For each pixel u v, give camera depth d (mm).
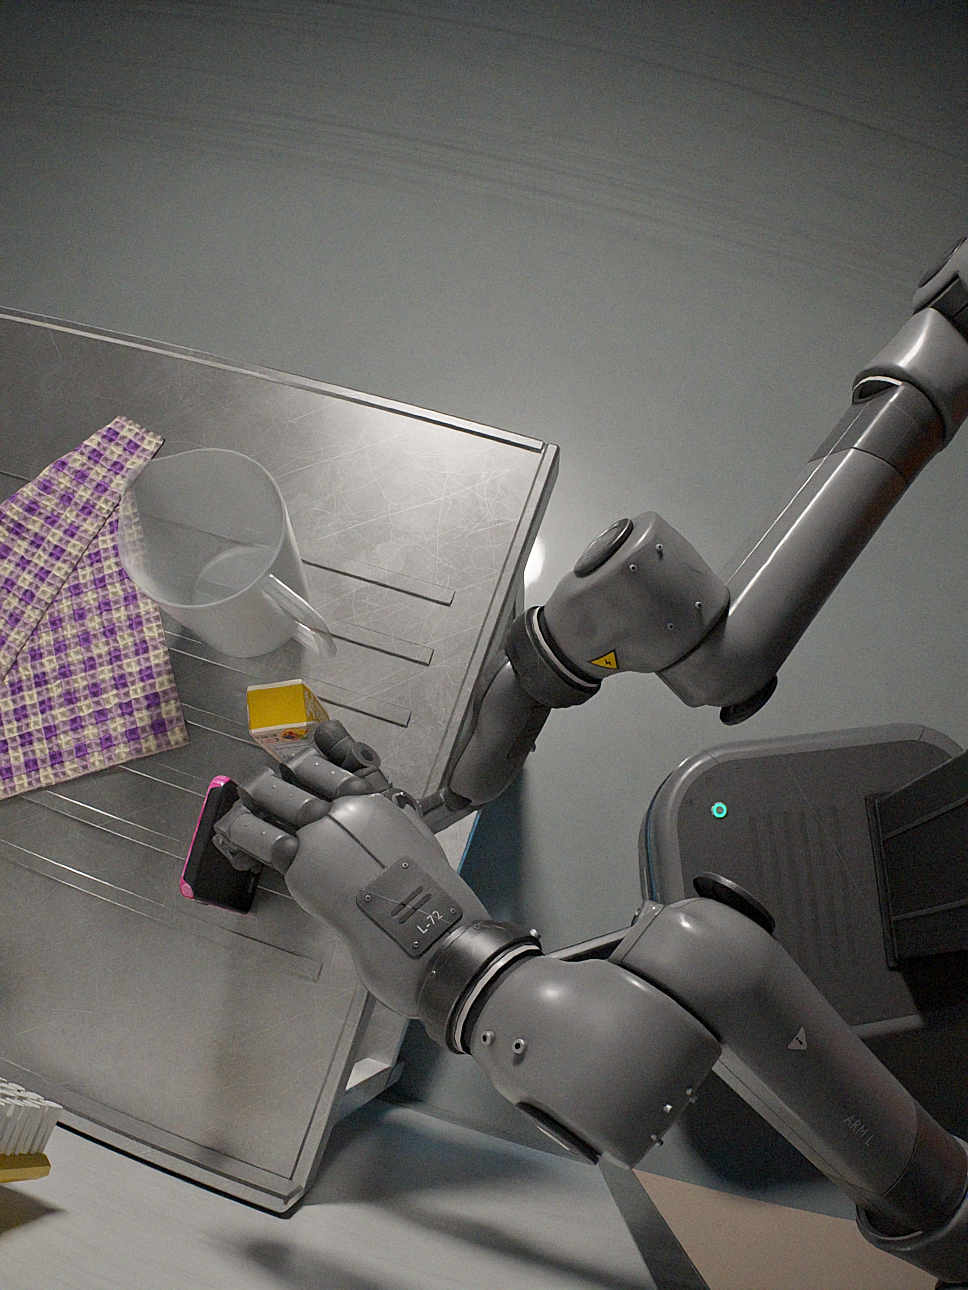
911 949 1356
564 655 682
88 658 889
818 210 2040
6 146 2129
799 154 2079
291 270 2011
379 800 557
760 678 672
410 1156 1152
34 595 902
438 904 529
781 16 2197
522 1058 465
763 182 2058
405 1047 1646
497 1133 1530
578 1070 451
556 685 684
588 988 476
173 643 894
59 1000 819
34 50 2216
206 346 1970
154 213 2058
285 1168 785
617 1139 444
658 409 1921
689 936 480
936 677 1788
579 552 1852
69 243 2045
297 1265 625
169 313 1991
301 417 948
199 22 2213
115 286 2012
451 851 1506
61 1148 686
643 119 2103
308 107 2124
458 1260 763
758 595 671
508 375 1942
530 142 2087
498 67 2147
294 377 956
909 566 1840
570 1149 466
